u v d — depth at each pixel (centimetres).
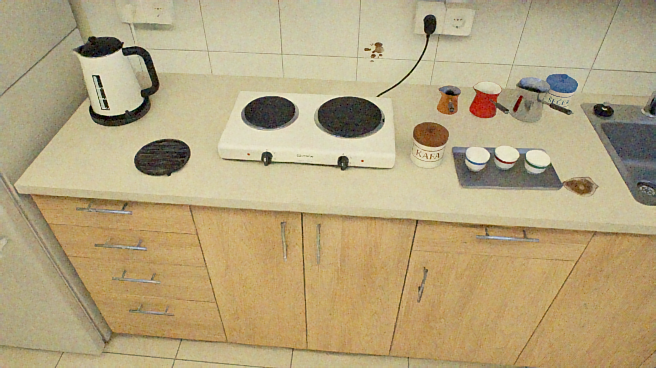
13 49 120.0
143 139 132.8
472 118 140.9
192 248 134.8
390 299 143.6
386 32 144.3
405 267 132.1
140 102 140.1
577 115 142.4
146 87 153.8
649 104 140.1
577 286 131.4
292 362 176.8
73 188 117.6
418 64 150.7
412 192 116.9
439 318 148.5
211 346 181.5
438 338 157.0
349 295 144.1
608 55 142.6
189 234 130.6
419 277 134.7
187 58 156.6
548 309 140.3
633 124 140.3
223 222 125.8
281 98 134.9
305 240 127.9
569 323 144.4
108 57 126.8
